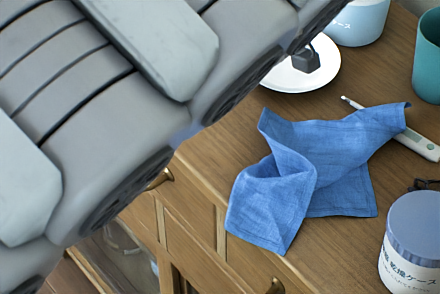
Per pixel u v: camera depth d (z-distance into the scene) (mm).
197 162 965
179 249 1156
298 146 966
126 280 1665
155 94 339
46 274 364
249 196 919
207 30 347
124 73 338
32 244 322
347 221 910
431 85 997
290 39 401
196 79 346
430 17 998
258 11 361
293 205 902
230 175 953
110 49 340
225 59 352
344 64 1066
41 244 326
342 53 1079
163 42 339
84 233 346
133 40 335
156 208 1152
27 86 320
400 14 1127
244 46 353
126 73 340
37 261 323
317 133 969
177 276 1263
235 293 1066
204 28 347
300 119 1007
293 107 1019
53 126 320
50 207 315
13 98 320
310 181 882
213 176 952
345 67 1063
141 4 342
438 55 956
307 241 894
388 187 940
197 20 347
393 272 828
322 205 922
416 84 1019
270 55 374
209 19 354
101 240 1727
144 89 336
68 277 1758
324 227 906
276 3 371
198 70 343
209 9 355
